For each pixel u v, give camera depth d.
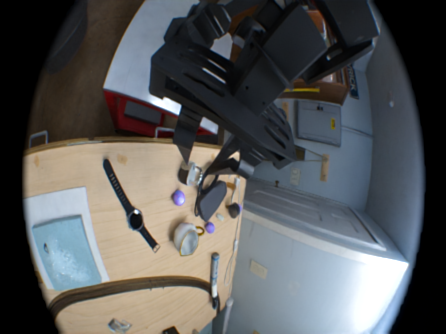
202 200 0.397
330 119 0.883
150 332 0.271
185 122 0.091
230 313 0.807
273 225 0.557
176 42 0.064
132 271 0.241
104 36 0.358
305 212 0.716
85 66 0.317
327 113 0.897
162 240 0.322
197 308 0.496
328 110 0.883
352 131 0.726
